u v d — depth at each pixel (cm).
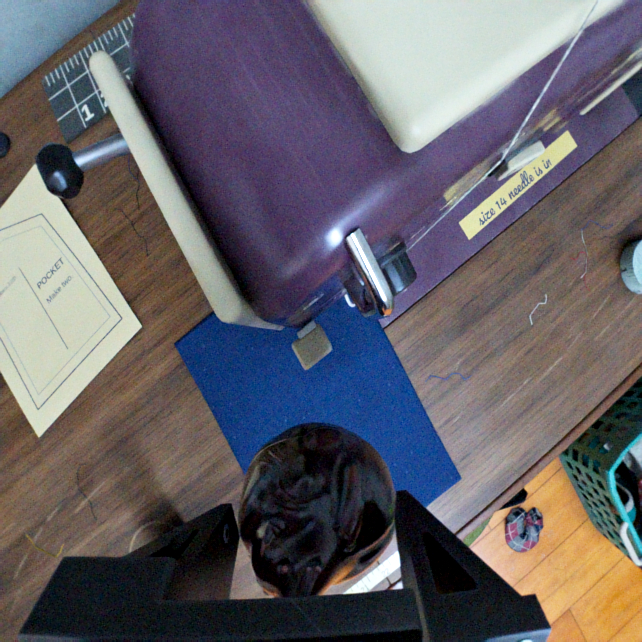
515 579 106.0
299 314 12.2
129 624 6.4
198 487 31.9
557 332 33.0
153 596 6.9
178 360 32.4
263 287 9.6
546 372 32.8
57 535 31.5
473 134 8.7
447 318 32.9
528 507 107.0
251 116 8.7
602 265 33.3
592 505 99.2
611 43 9.1
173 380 32.3
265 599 6.7
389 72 7.8
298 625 6.3
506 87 8.6
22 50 33.0
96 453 31.9
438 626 8.1
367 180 8.5
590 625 105.5
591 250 33.4
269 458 13.6
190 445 32.1
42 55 34.8
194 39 8.8
